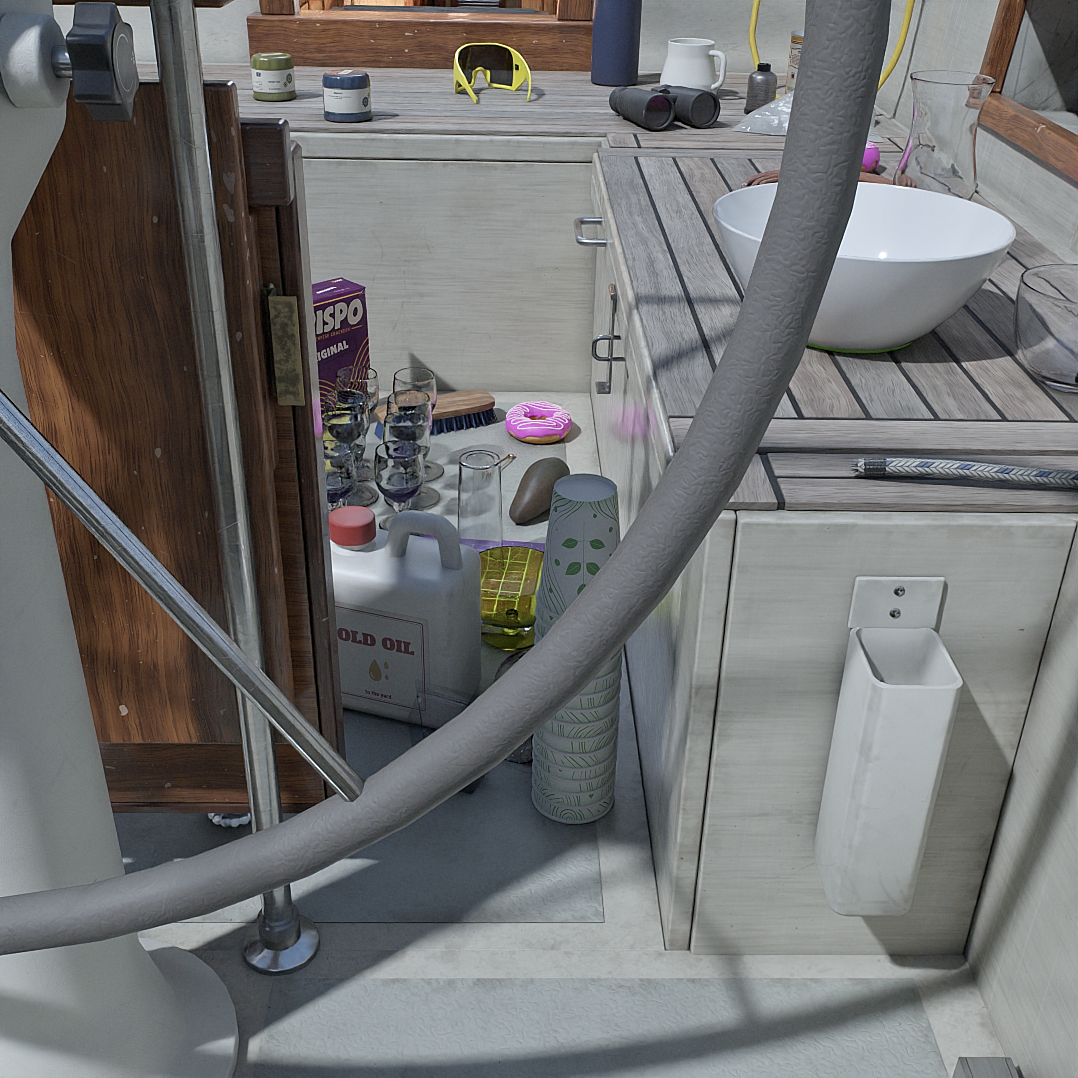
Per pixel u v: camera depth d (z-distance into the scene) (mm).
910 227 1184
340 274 1976
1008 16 1643
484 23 2339
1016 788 937
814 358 1075
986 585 861
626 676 1377
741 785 945
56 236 753
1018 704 912
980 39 1732
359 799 580
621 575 519
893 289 999
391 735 1277
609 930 1056
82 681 770
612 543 1041
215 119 721
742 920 1016
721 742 925
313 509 892
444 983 1002
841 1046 958
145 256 760
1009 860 949
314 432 867
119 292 771
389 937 1045
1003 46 1662
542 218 1938
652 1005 988
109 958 840
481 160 1894
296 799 1026
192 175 713
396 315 2011
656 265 1300
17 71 539
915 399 1000
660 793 1085
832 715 914
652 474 1010
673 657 1007
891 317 1026
